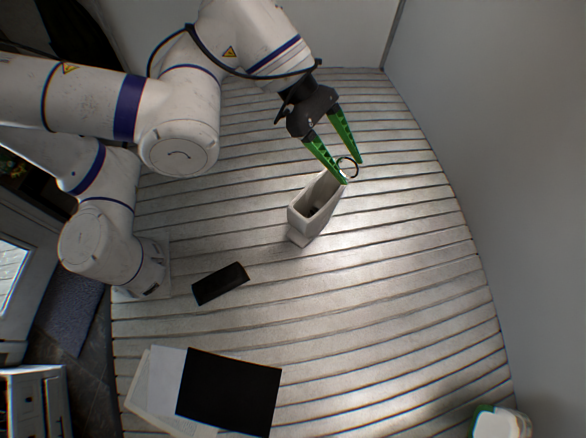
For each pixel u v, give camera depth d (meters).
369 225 0.798
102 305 1.442
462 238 0.785
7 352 1.096
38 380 0.997
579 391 0.354
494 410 0.415
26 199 1.149
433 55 0.762
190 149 0.264
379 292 0.714
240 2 0.239
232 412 0.574
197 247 0.760
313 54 1.052
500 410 0.404
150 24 0.748
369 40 0.996
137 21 0.718
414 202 0.836
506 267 0.632
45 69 0.171
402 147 0.934
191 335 0.667
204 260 0.744
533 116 0.454
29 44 0.829
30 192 0.979
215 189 0.841
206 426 0.553
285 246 0.767
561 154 0.401
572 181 0.385
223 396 0.591
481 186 0.707
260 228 0.801
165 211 0.816
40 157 0.373
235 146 0.914
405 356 0.637
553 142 0.416
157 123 0.232
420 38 0.795
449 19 0.616
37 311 1.372
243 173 0.867
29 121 0.185
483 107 0.617
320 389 0.606
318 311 0.692
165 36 0.817
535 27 0.363
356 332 0.669
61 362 1.254
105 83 0.209
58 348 1.291
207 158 0.284
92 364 1.277
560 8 0.293
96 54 1.016
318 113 0.375
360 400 0.591
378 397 0.592
